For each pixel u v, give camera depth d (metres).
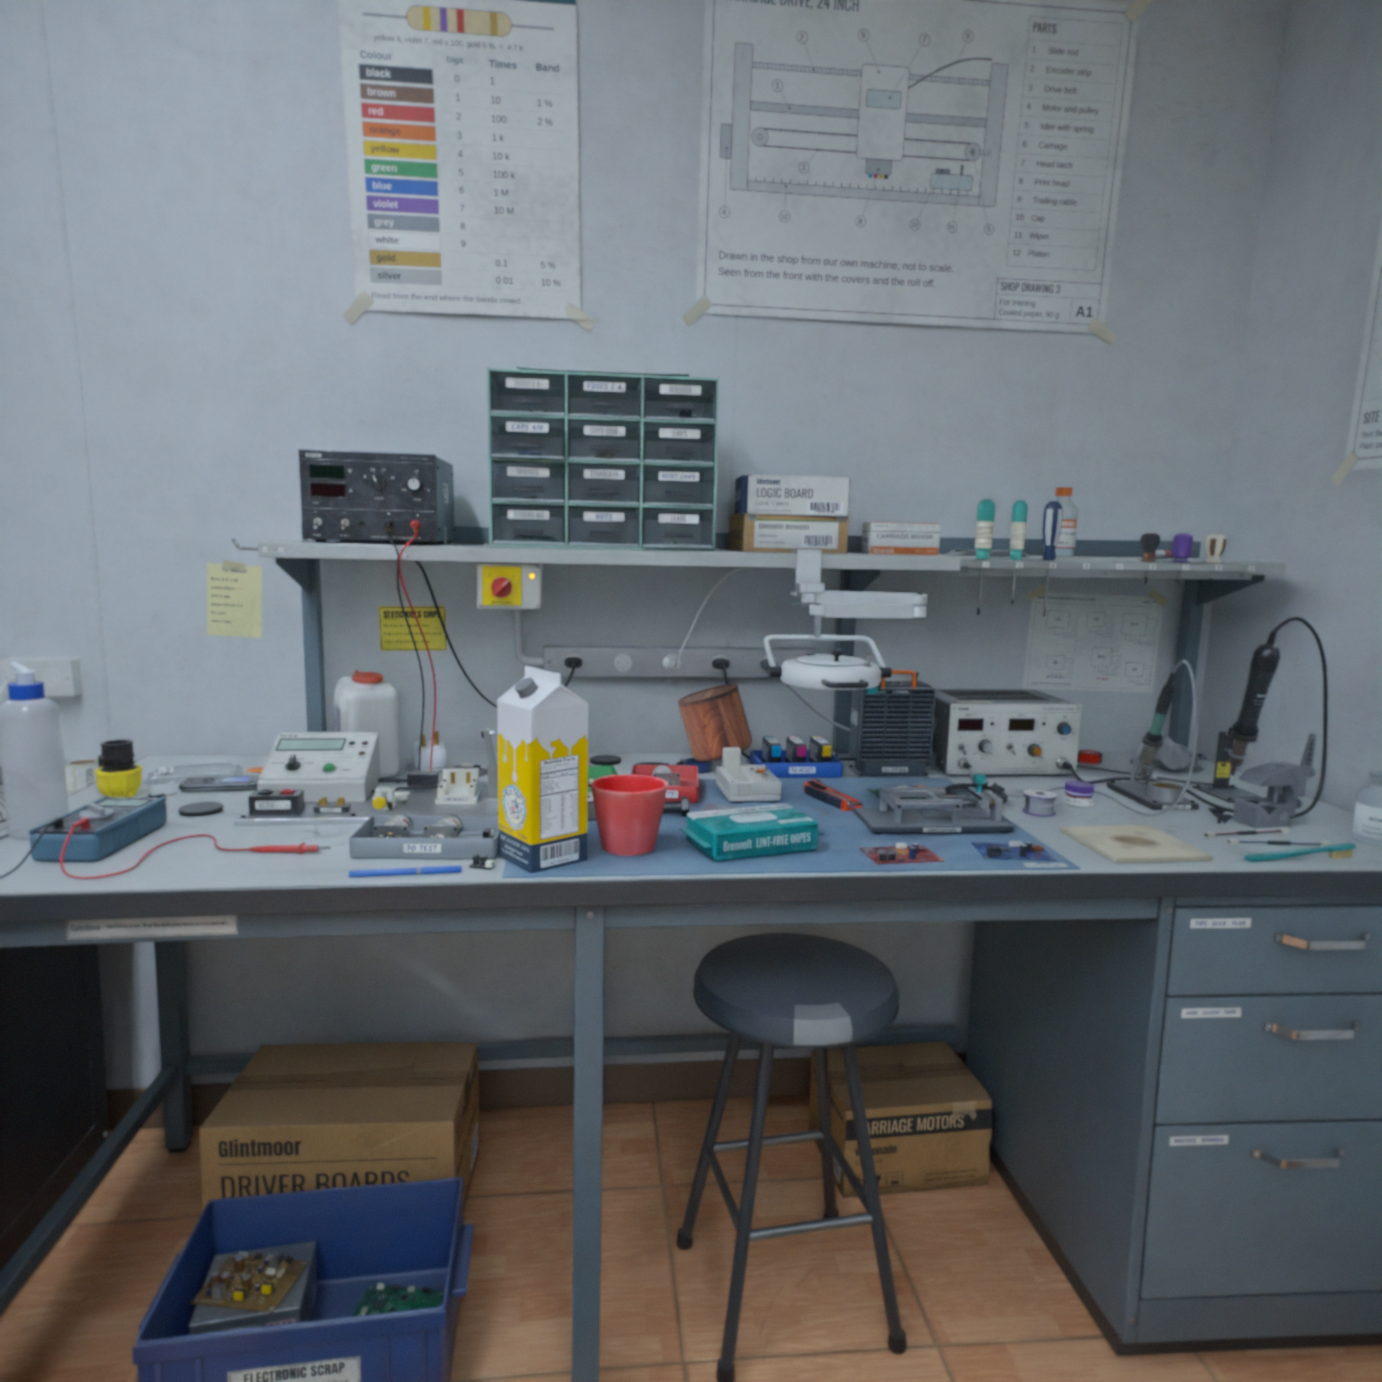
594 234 1.881
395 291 1.855
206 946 2.024
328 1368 1.378
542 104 1.832
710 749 1.837
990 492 2.047
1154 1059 1.441
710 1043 2.084
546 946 2.103
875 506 2.025
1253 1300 1.525
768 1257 1.730
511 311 1.880
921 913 1.369
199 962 2.028
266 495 1.894
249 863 1.320
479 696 2.000
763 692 2.064
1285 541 1.926
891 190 1.924
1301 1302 1.534
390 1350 1.388
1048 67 1.919
